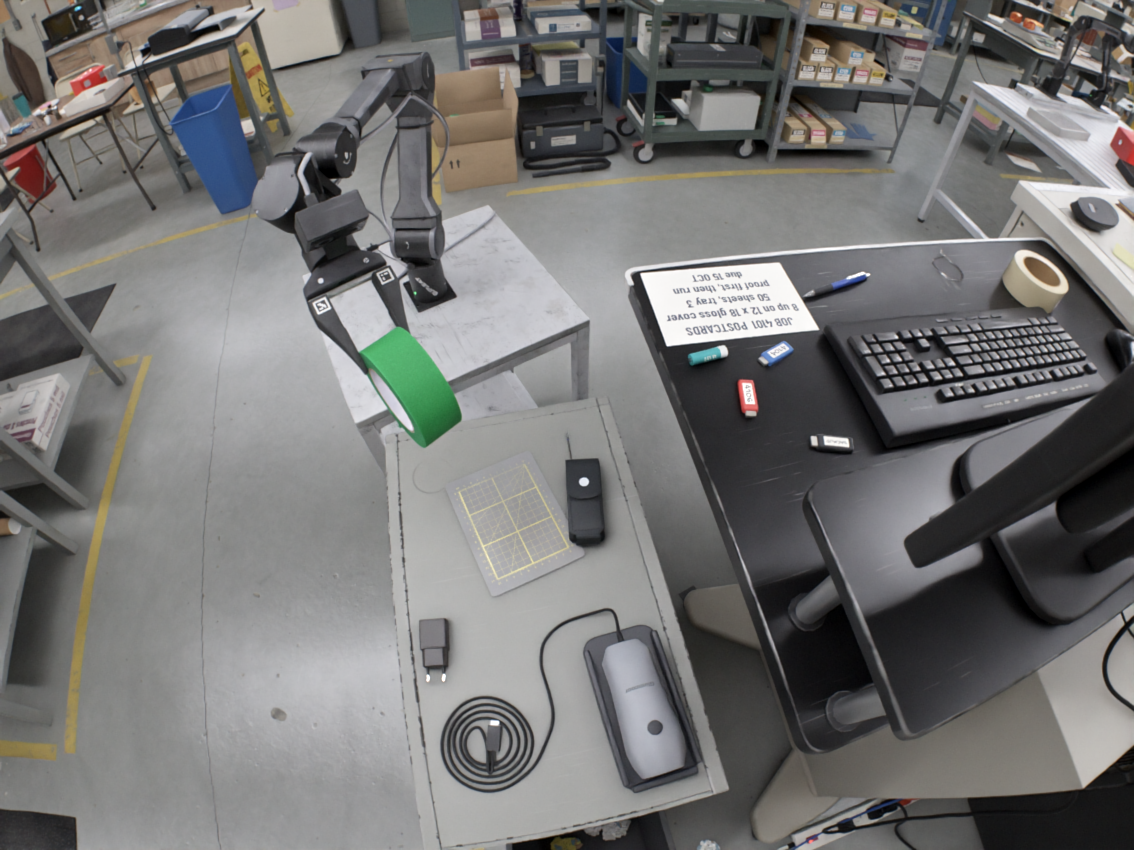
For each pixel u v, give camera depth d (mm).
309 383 1835
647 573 688
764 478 567
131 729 1091
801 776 1041
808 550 517
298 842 991
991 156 3053
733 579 1445
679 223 2412
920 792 651
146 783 1011
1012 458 387
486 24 2685
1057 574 324
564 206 2479
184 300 2122
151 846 912
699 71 2312
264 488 1579
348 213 480
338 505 1556
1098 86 1881
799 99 2924
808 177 2739
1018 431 403
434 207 865
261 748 1121
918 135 3265
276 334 1982
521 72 3093
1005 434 401
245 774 1075
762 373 653
